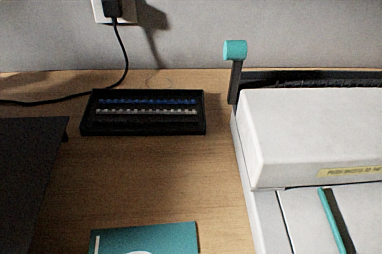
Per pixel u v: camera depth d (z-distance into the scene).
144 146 0.490
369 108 0.413
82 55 0.610
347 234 0.351
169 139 0.504
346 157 0.348
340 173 0.370
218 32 0.593
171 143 0.497
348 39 0.627
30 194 0.371
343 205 0.380
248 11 0.563
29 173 0.394
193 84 0.616
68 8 0.530
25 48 0.584
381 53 0.661
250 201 0.389
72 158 0.467
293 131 0.374
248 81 0.452
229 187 0.440
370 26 0.604
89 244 0.369
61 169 0.451
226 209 0.415
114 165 0.461
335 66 0.683
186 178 0.449
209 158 0.478
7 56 0.593
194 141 0.503
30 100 0.561
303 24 0.593
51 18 0.541
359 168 0.365
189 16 0.562
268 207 0.374
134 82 0.612
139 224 0.394
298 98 0.421
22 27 0.548
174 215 0.405
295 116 0.394
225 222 0.401
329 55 0.657
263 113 0.395
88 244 0.371
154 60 0.633
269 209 0.373
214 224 0.398
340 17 0.584
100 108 0.546
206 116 0.548
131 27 0.571
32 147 0.426
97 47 0.599
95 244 0.369
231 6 0.553
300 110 0.403
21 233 0.334
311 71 0.452
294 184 0.383
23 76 0.614
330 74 0.459
